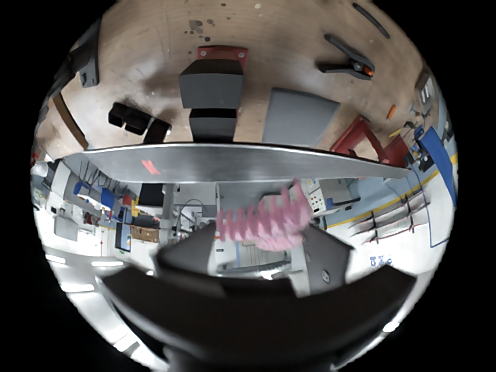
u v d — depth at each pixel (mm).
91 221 2037
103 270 1344
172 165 164
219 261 4196
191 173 189
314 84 215
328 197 1909
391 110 207
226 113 123
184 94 82
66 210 1034
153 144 125
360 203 1778
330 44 122
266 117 303
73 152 215
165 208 1167
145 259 3494
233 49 147
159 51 124
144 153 133
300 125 329
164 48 122
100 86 115
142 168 160
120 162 137
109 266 1822
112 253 2931
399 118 227
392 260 749
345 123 311
